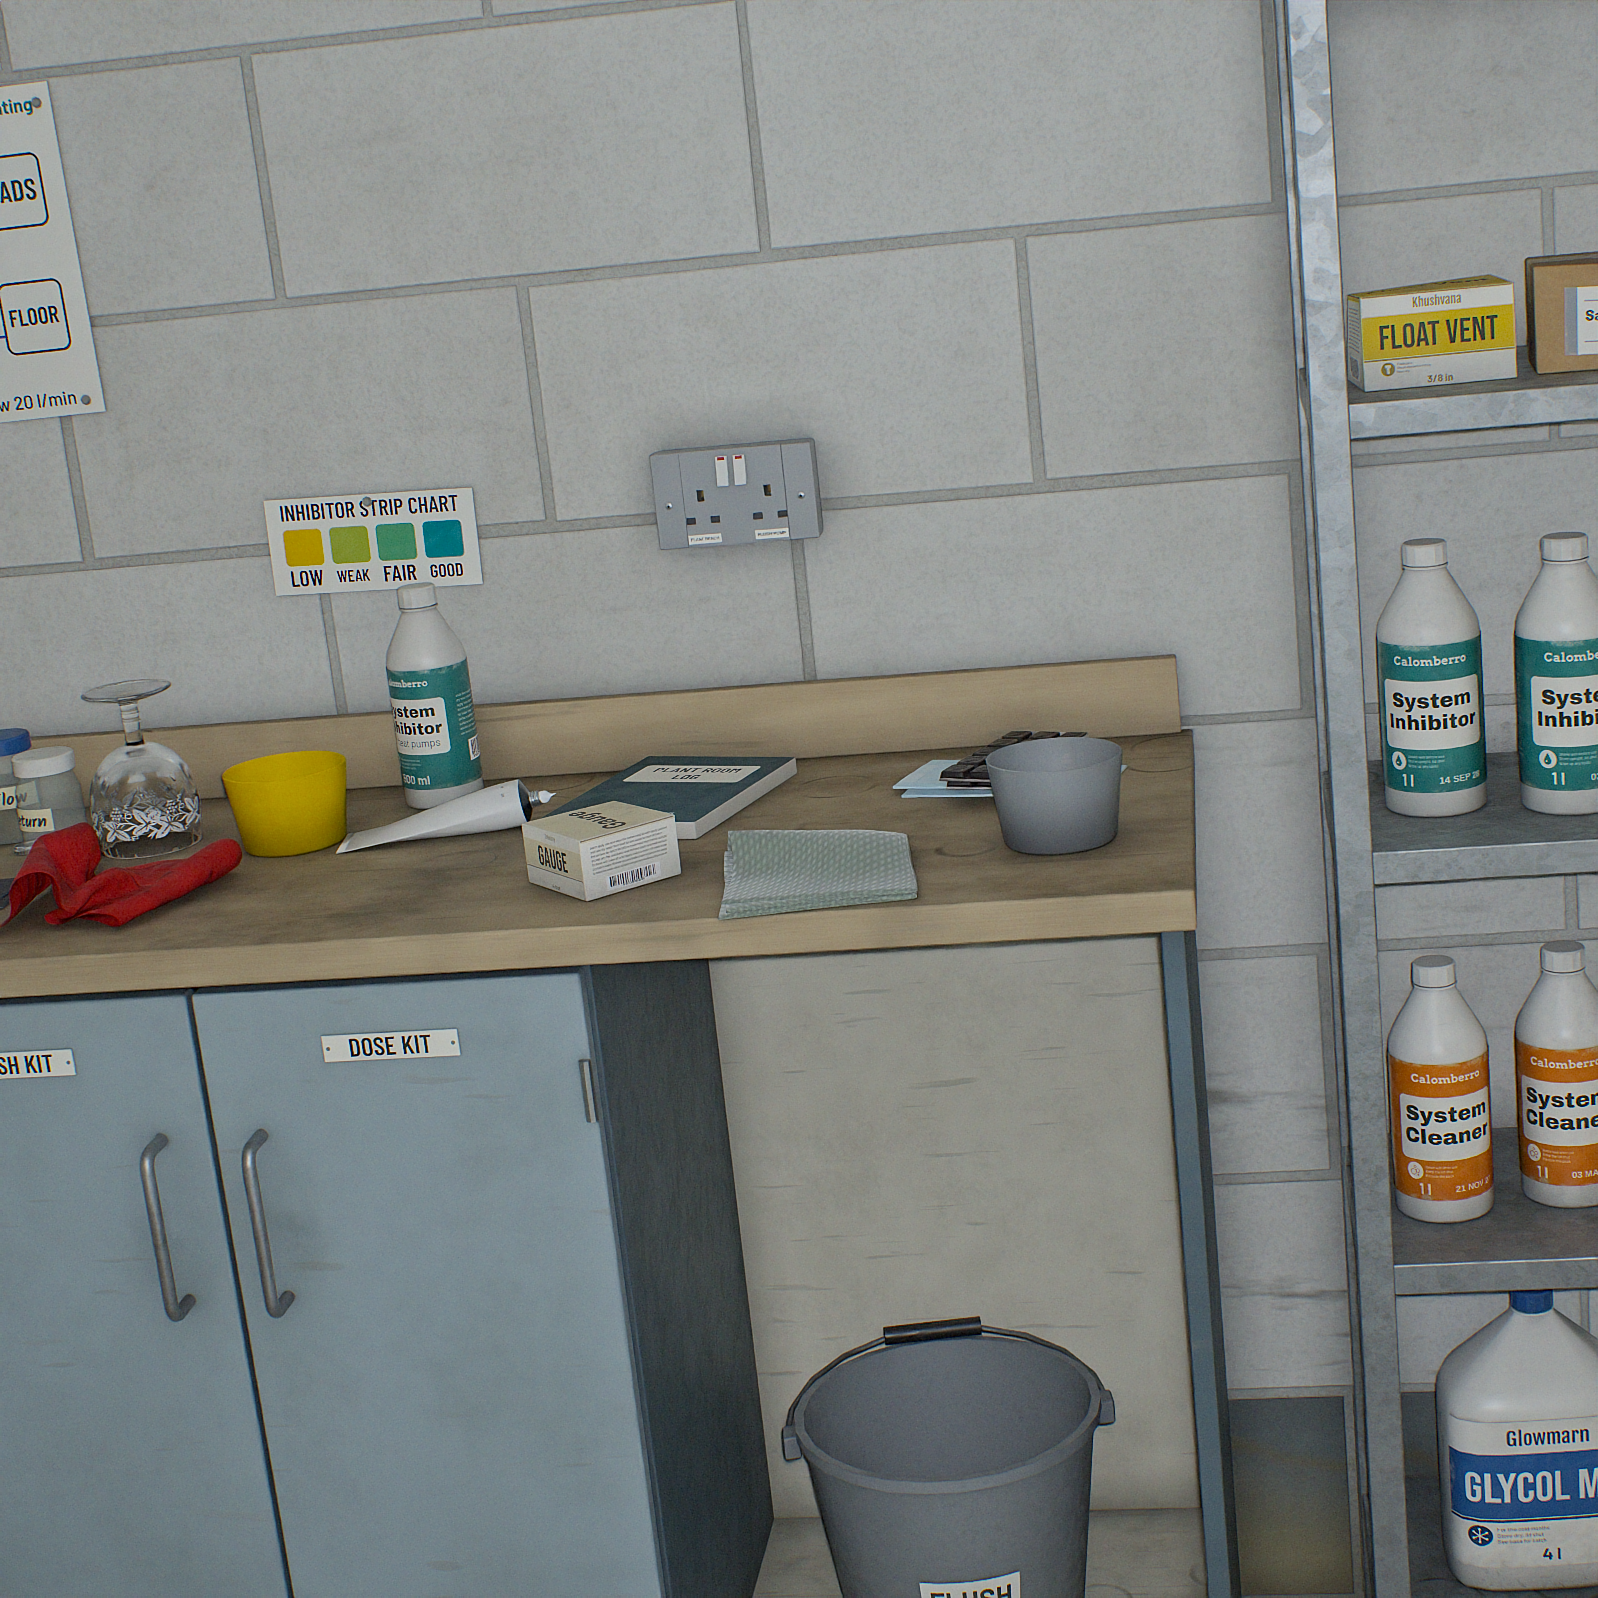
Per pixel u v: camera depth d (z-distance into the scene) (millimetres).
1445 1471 2441
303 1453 2234
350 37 2418
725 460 2427
